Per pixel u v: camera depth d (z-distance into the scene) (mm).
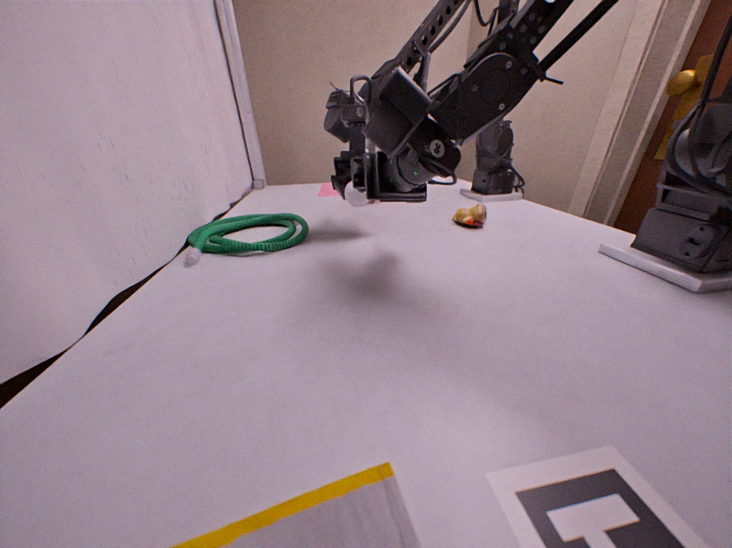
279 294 370
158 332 303
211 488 167
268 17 1230
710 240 340
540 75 267
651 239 414
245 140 1073
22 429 205
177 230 534
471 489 164
